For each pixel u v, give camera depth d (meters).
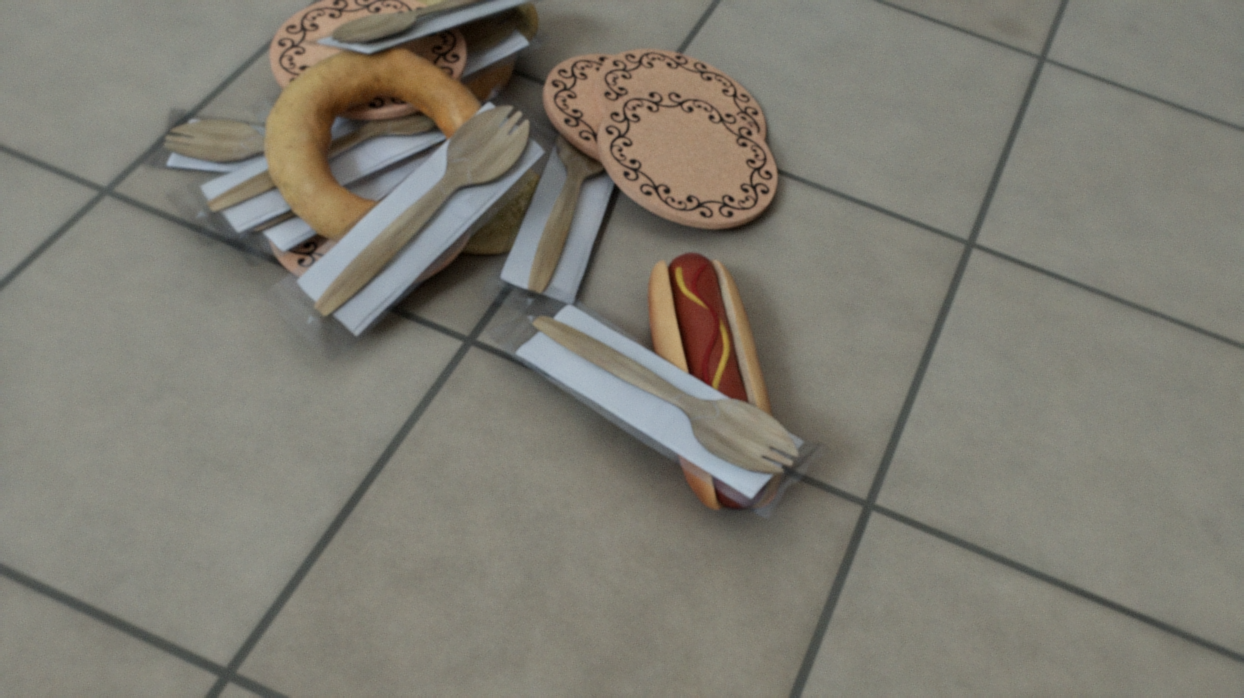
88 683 0.529
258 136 0.728
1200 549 0.652
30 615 0.544
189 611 0.555
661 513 0.620
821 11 0.903
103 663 0.536
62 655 0.535
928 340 0.717
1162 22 0.954
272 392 0.634
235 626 0.554
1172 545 0.651
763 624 0.590
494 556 0.593
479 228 0.713
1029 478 0.665
